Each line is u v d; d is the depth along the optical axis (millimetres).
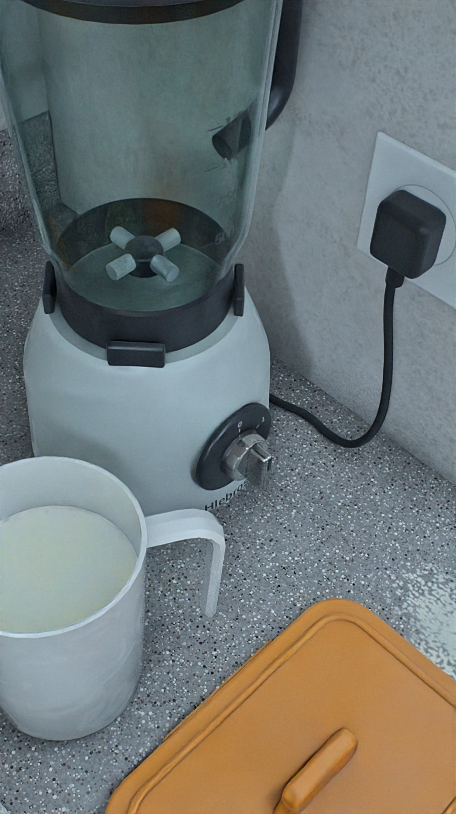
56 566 459
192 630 545
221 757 419
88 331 504
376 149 515
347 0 478
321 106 530
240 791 409
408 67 472
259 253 647
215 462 545
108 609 402
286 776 414
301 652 455
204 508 581
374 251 524
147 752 496
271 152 582
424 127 485
